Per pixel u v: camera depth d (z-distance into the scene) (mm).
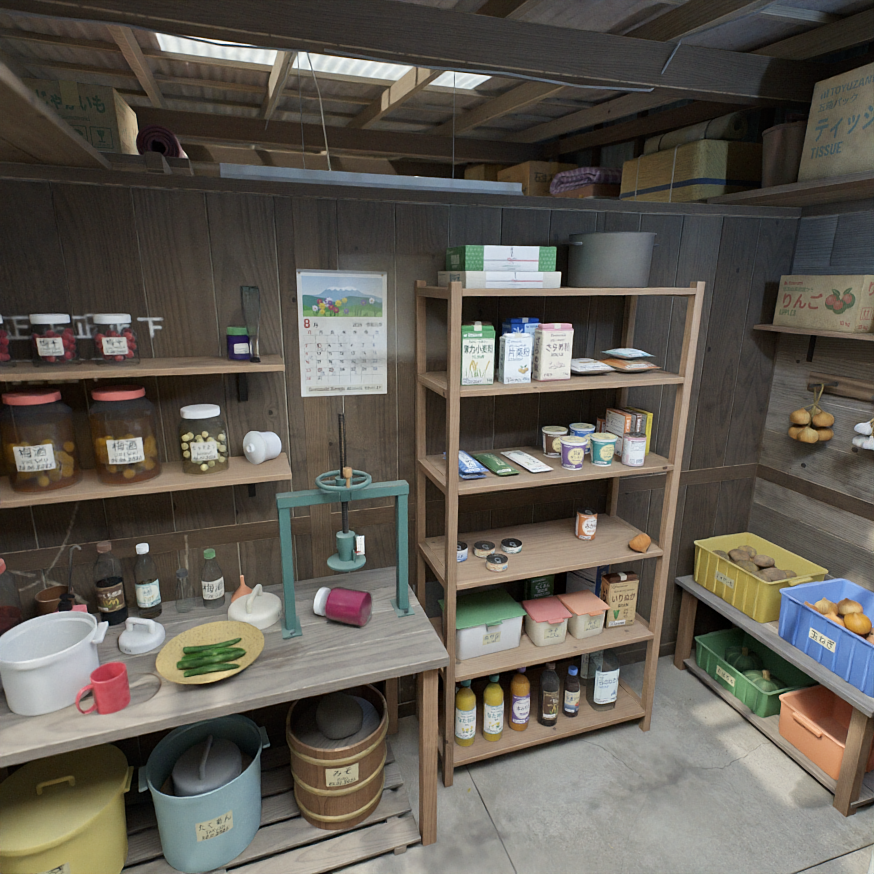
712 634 2782
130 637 1777
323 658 1740
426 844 1952
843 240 2328
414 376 2124
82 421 1818
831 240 2372
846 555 2421
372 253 1965
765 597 2360
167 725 1518
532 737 2272
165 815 1779
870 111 1784
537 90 2944
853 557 2395
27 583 1889
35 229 1658
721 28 2357
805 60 2300
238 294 1865
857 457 2345
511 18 1908
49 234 1671
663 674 2791
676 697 2643
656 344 2430
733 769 2271
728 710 2572
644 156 2747
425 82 2720
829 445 2448
